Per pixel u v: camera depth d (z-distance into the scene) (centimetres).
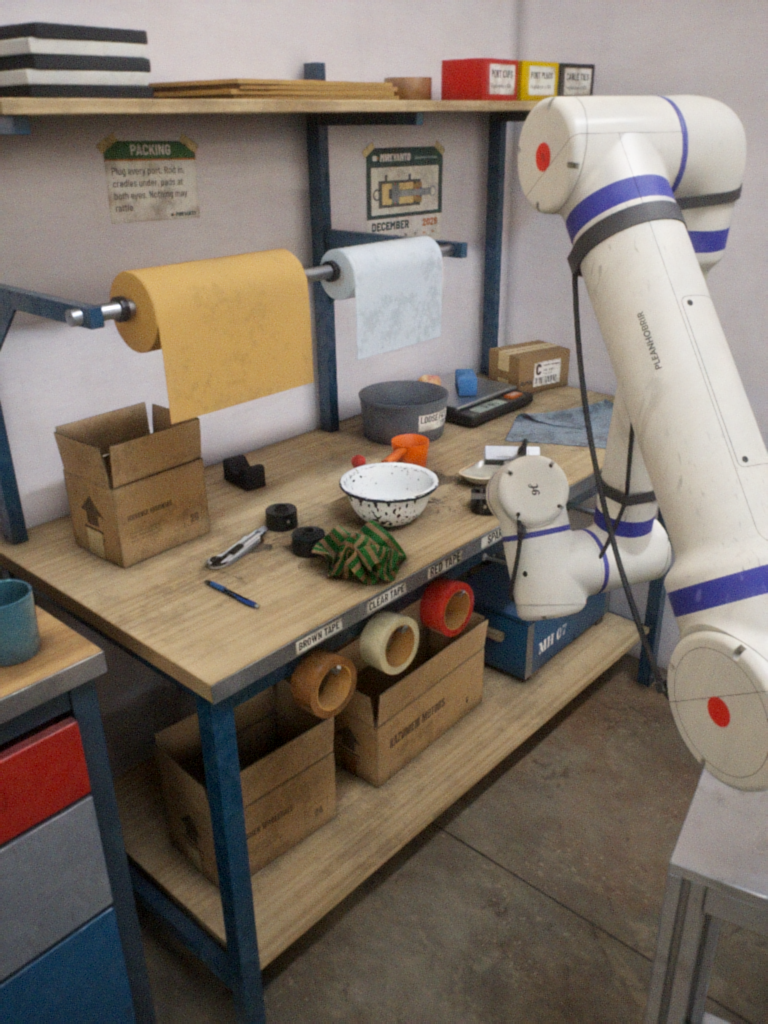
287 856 180.6
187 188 178.8
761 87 206.6
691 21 212.3
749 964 180.9
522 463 122.3
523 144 98.9
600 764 237.0
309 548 158.0
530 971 180.0
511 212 262.5
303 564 156.7
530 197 99.4
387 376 241.1
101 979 143.2
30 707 118.6
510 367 248.9
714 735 84.9
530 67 201.5
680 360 87.6
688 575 85.3
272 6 182.3
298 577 152.3
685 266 90.1
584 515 279.4
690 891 92.6
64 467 157.7
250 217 192.5
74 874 132.9
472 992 175.9
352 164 210.7
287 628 137.2
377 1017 171.2
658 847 210.0
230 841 139.3
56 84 128.4
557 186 94.4
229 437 204.9
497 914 193.0
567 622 243.8
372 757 195.8
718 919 143.2
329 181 198.9
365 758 197.6
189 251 183.3
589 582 125.4
